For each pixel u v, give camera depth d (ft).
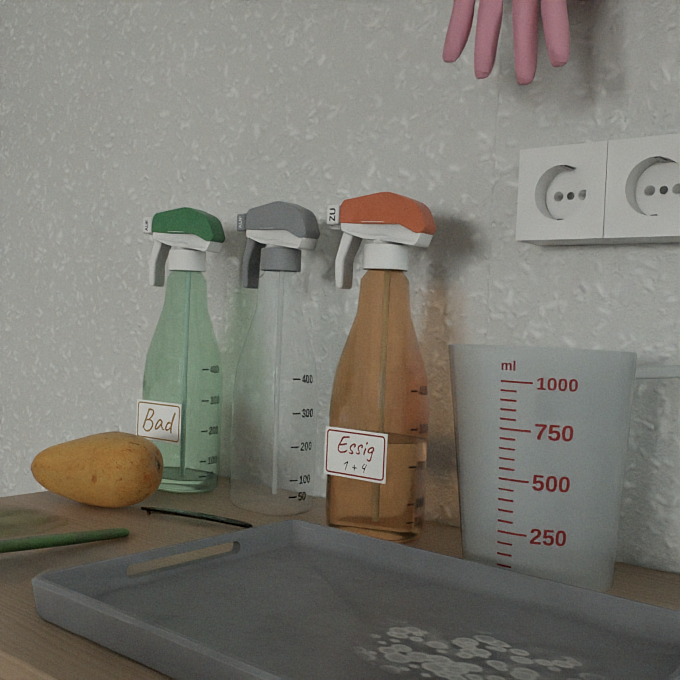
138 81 3.222
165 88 3.121
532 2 1.893
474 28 2.306
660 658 1.378
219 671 1.180
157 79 3.151
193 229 2.581
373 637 1.415
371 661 1.315
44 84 3.625
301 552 1.914
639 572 1.942
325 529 1.936
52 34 3.589
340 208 2.219
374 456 2.064
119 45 3.297
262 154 2.807
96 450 2.280
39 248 3.641
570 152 1.987
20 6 3.749
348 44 2.581
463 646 1.382
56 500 2.418
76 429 3.460
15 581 1.687
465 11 1.984
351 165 2.571
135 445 2.293
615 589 1.805
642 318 2.014
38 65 3.655
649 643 1.442
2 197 3.833
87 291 3.419
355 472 2.097
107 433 2.350
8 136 3.805
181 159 3.063
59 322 3.542
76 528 2.117
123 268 3.272
